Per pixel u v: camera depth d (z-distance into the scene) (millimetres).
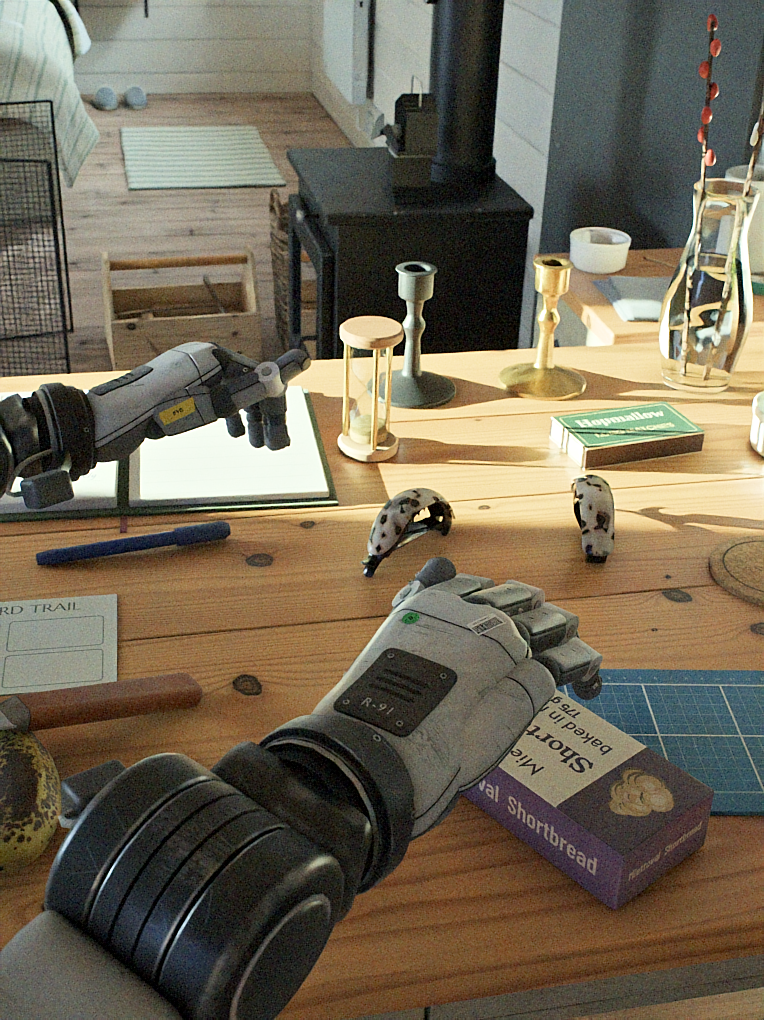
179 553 941
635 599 906
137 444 829
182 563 929
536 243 3046
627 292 1702
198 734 763
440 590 550
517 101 3100
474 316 2282
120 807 391
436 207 2173
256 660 830
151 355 3072
